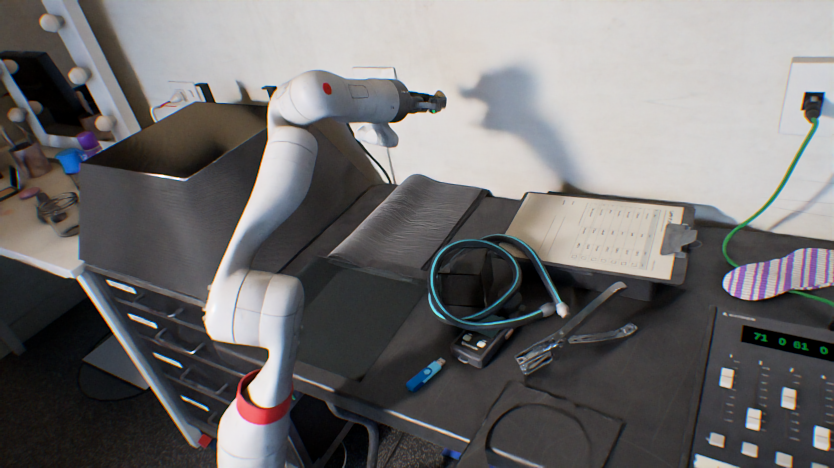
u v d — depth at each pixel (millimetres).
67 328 2389
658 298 924
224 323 644
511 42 1067
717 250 995
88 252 1314
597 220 1038
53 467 1784
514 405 793
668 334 858
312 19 1268
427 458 1580
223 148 1598
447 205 1264
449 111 1229
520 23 1037
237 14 1372
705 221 1082
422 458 1583
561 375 829
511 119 1164
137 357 1519
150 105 1780
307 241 1236
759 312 862
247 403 694
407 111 949
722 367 730
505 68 1104
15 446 1885
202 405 1550
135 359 1528
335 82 806
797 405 671
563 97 1079
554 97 1088
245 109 1373
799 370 703
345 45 1264
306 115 787
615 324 893
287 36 1333
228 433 713
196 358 1357
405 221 1240
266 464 729
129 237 1204
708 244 1013
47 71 1727
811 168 935
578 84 1050
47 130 1957
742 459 639
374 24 1195
